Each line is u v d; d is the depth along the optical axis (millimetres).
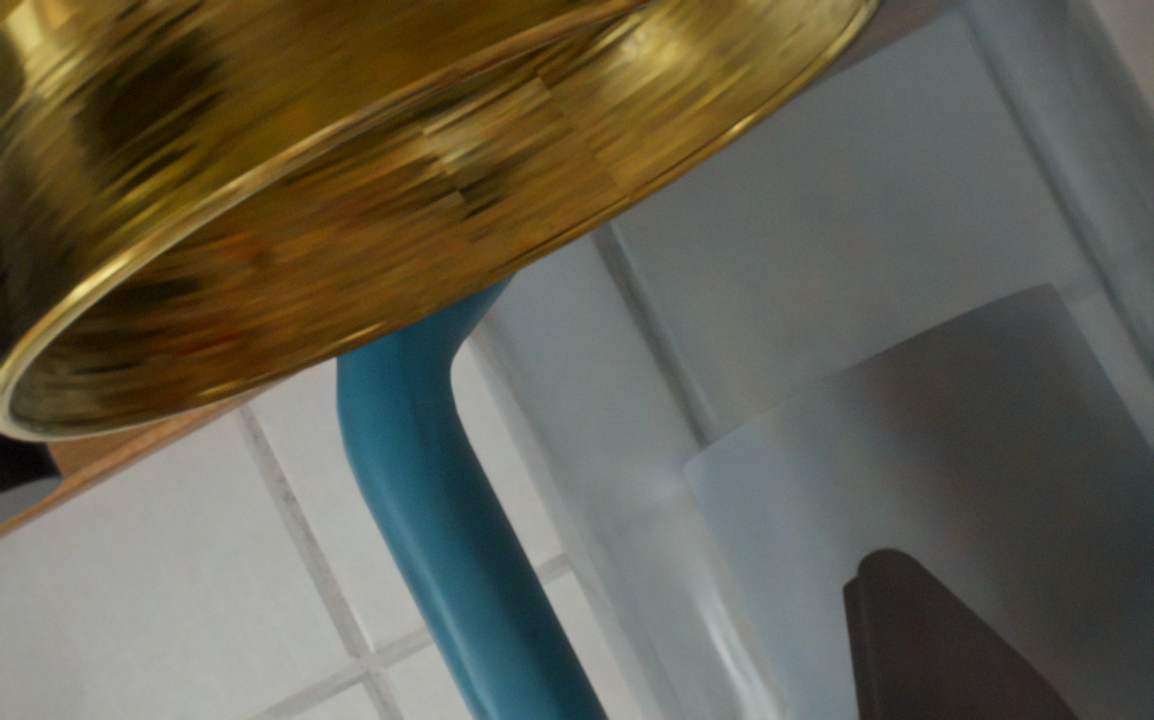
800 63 265
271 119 206
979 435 471
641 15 270
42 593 709
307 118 204
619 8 207
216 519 699
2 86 223
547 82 278
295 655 694
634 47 273
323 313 280
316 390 694
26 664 710
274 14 210
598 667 676
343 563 691
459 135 280
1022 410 476
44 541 710
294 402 695
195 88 211
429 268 283
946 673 117
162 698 701
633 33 272
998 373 477
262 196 276
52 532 709
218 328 273
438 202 281
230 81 209
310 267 278
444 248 283
